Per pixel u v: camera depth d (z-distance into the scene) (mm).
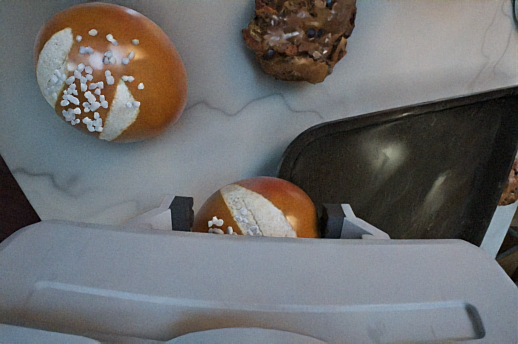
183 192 239
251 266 105
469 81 276
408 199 324
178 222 158
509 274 2026
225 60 201
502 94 257
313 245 118
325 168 266
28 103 173
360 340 80
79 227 118
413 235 363
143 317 84
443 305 91
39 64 134
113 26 135
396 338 80
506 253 1846
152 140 212
